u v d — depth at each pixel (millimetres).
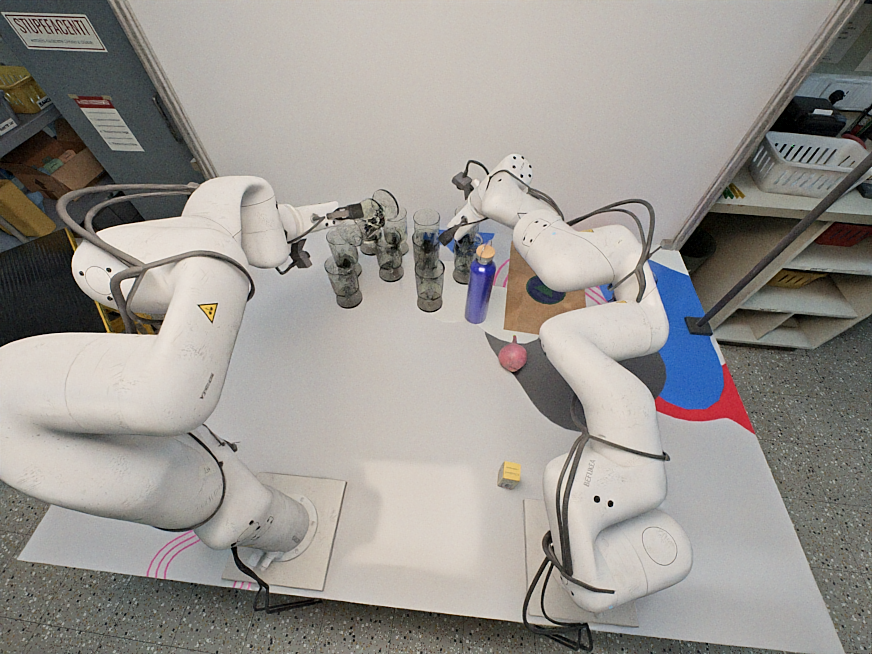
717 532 752
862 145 1291
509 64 863
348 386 941
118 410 268
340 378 954
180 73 946
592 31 798
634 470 438
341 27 834
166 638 1244
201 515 418
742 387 1798
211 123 1050
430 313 1077
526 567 709
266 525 552
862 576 1350
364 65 893
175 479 361
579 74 866
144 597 1309
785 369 1857
